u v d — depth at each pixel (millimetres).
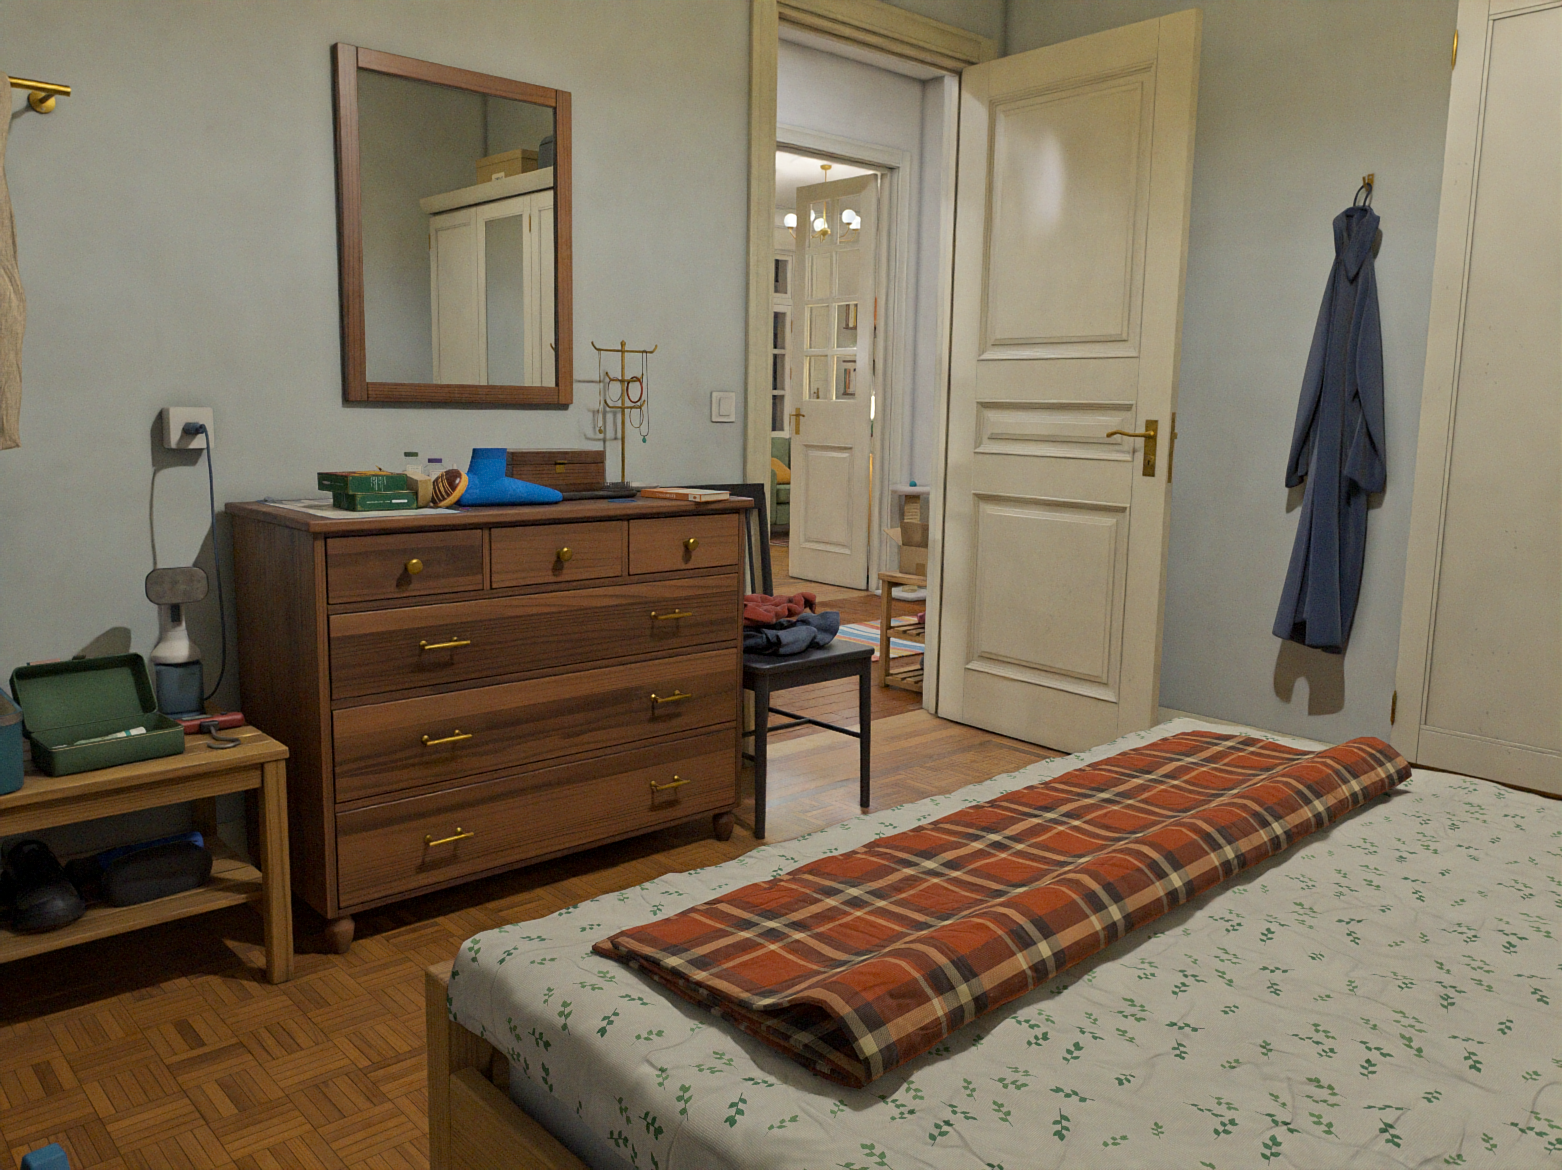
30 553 2389
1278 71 3472
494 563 2537
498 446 3048
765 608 3209
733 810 3325
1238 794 1615
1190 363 3748
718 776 3029
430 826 2510
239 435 2627
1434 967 1238
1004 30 4151
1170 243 3490
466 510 2491
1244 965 1242
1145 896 1302
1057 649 3916
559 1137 1221
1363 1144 934
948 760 3831
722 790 3043
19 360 2207
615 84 3151
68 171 2356
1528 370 2541
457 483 2517
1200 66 3644
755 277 3514
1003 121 3921
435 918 2602
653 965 1176
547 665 2654
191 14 2467
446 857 2543
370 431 2822
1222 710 3763
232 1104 1908
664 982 1155
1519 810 1726
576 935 1278
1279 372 3541
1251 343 3597
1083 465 3780
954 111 4112
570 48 3051
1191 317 3733
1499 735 2640
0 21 2255
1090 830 1569
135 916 2181
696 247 3387
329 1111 1895
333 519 2287
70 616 2449
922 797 3465
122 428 2472
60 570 2428
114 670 2312
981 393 4073
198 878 2310
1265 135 3515
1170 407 3533
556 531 2629
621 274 3232
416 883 2504
